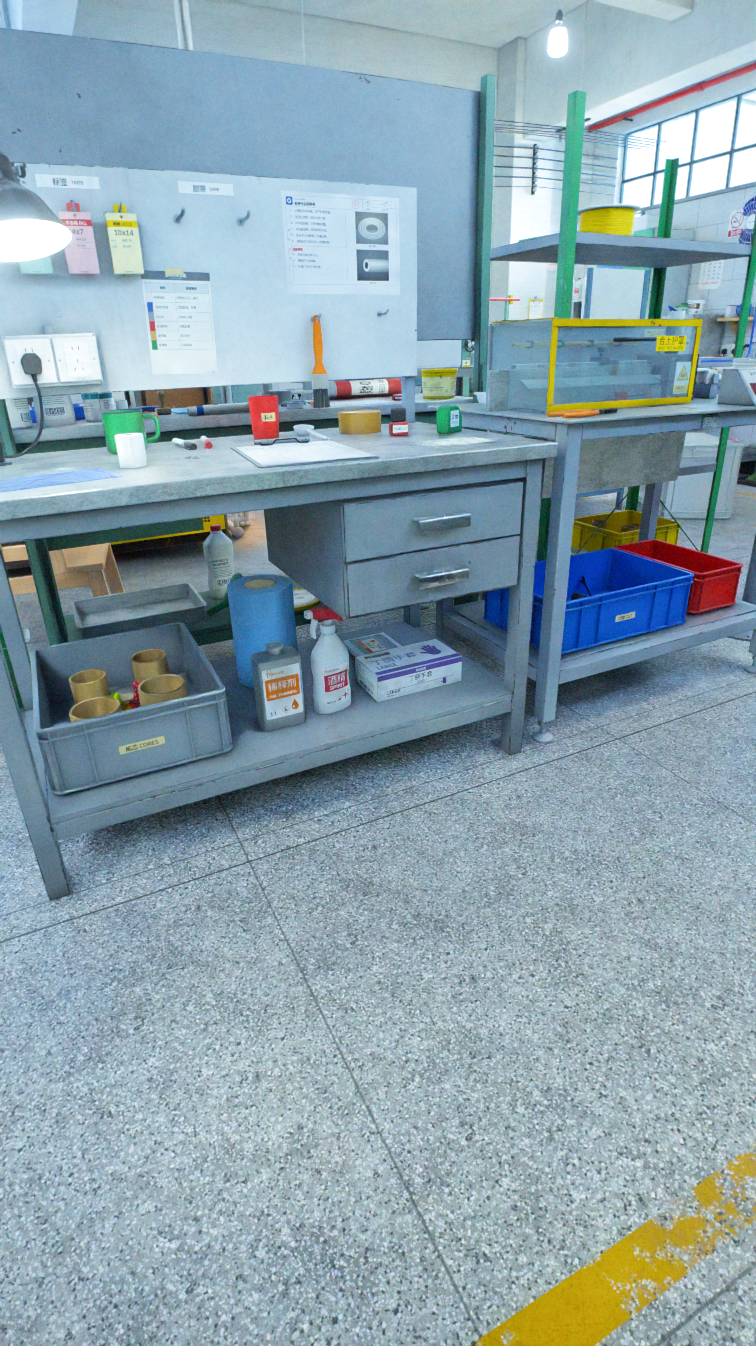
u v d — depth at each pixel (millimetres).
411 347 1753
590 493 4054
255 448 1402
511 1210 794
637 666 2153
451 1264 746
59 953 1169
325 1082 948
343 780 1628
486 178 1833
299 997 1078
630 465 1739
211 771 1357
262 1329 697
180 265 1454
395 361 1748
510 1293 720
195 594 2170
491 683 1677
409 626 2038
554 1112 899
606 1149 853
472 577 1448
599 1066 956
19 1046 1007
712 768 1625
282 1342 687
